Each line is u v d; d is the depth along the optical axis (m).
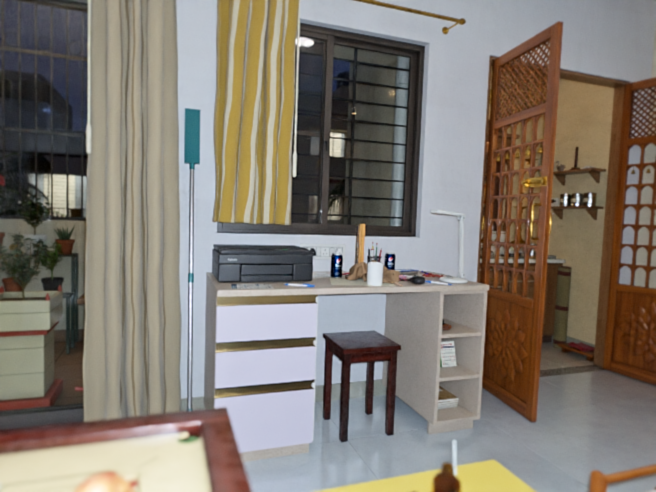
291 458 1.957
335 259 2.233
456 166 2.773
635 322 3.133
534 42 2.431
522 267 3.810
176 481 0.723
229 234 2.340
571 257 3.900
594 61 3.084
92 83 2.001
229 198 2.141
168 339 2.182
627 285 3.181
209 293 2.098
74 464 0.760
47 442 0.803
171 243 2.161
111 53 1.920
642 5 3.195
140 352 2.068
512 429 2.311
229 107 2.120
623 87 3.249
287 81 2.210
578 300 3.828
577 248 3.844
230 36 2.119
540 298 2.340
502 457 2.030
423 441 2.151
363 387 2.654
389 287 2.018
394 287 2.027
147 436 0.859
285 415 1.909
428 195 2.721
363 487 1.094
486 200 2.862
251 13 2.143
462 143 2.776
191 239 2.154
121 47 1.950
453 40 2.703
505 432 2.275
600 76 3.130
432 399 2.179
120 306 2.013
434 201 2.739
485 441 2.173
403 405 2.560
